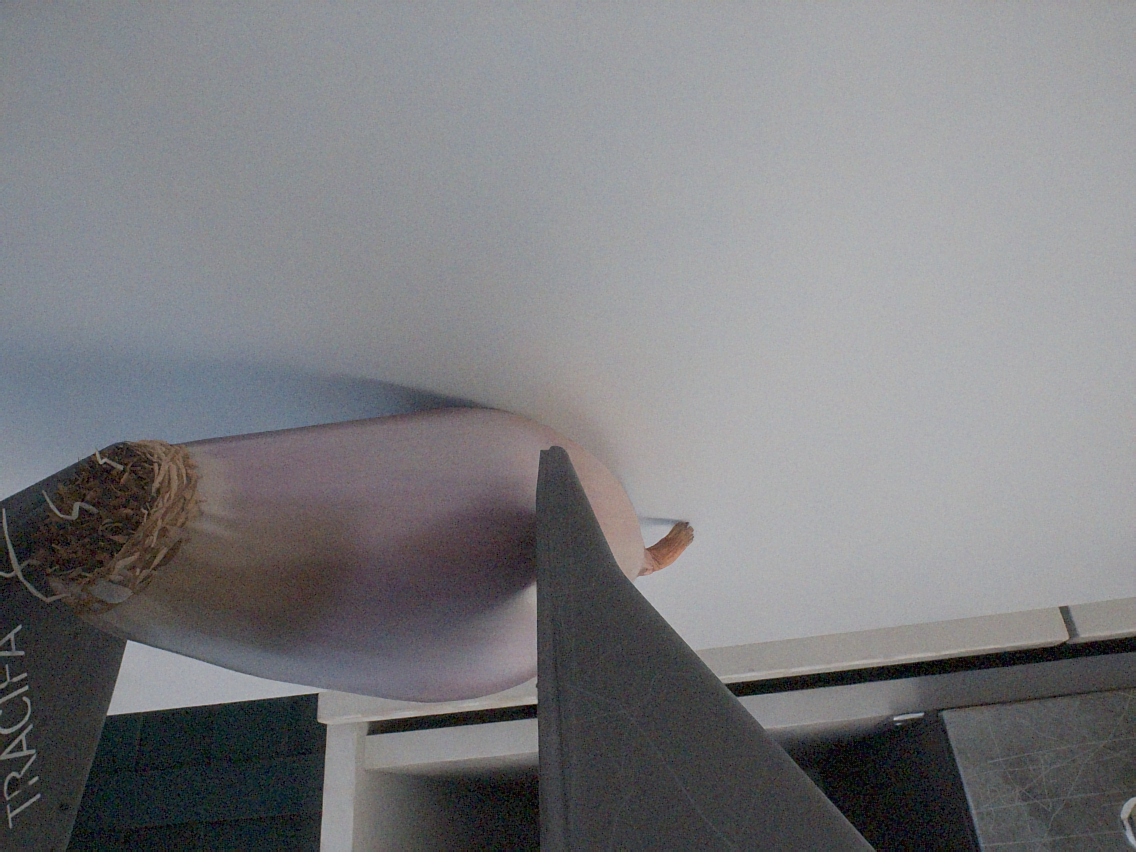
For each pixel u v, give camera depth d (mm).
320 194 78
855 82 72
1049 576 248
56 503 66
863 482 161
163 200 77
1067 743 363
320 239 84
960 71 71
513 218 84
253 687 301
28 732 73
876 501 172
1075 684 406
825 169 81
